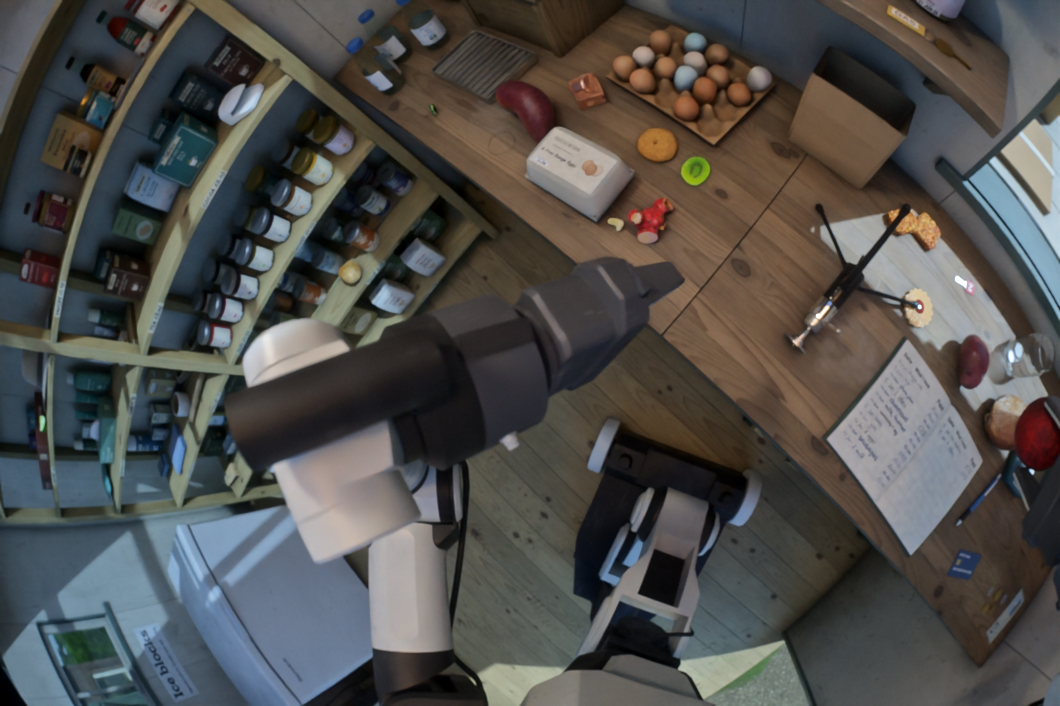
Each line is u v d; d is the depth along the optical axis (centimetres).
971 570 34.7
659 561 72.7
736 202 58.2
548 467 150.8
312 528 14.7
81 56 24.8
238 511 187.9
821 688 69.6
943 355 44.5
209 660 93.6
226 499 131.5
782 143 56.9
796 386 52.2
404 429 18.5
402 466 18.8
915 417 44.2
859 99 43.4
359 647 127.3
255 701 83.0
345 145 89.3
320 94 69.8
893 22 20.6
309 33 76.8
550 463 150.8
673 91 62.2
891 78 37.2
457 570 41.9
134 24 31.2
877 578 91.4
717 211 58.9
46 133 26.7
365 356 15.2
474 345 19.8
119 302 74.7
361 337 165.1
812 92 42.6
